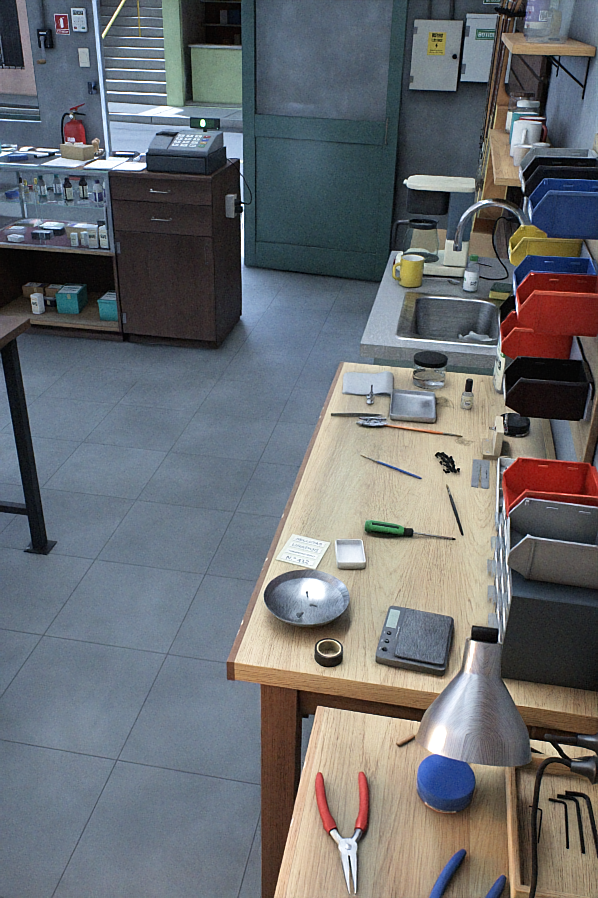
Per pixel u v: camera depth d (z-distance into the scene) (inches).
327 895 36.54
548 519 48.77
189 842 75.61
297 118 214.22
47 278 203.91
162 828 76.82
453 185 107.30
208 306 174.91
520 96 105.37
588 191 54.14
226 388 163.79
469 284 106.23
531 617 45.61
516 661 47.25
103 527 120.06
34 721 87.78
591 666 46.43
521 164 66.76
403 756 43.37
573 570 45.36
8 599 105.34
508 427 74.50
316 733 44.61
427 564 57.60
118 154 179.77
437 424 76.80
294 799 55.35
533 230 68.43
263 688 50.90
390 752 43.58
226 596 106.83
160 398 159.04
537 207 51.32
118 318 179.92
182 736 86.44
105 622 101.88
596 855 38.27
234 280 188.64
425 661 48.11
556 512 48.44
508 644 46.78
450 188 106.98
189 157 170.10
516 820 38.76
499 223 170.35
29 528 119.42
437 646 49.19
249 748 85.25
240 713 89.39
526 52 75.57
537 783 34.76
